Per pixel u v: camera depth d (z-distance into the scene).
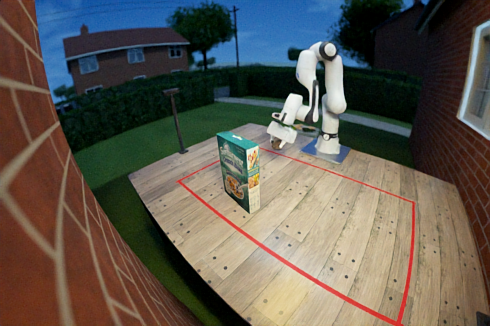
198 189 0.869
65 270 0.082
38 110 0.145
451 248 0.386
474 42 0.599
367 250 0.497
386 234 0.535
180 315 0.438
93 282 0.116
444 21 1.079
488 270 0.298
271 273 0.479
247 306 0.394
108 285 0.145
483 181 0.534
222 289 0.440
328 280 0.435
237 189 0.714
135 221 1.630
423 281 0.336
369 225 0.589
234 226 0.655
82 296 0.081
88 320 0.067
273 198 0.785
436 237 0.453
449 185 0.696
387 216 0.610
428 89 2.024
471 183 0.666
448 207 0.561
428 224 0.518
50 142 0.174
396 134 3.488
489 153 0.507
